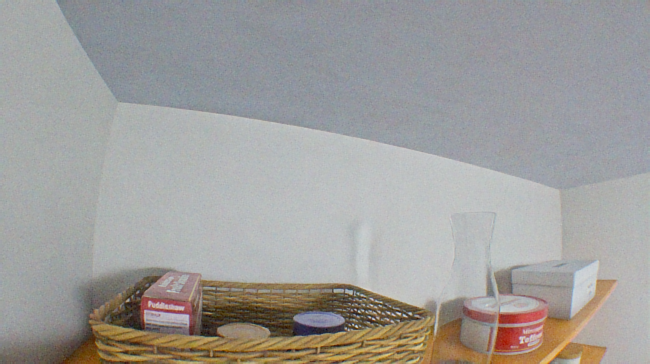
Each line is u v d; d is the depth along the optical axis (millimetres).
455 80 314
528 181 816
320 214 503
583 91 257
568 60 213
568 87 262
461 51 256
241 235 445
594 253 726
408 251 561
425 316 271
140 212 388
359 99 397
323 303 449
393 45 266
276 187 481
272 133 495
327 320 278
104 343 143
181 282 274
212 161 447
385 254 539
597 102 269
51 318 197
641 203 537
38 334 162
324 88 371
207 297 379
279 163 491
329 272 490
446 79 316
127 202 381
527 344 325
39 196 196
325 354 204
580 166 585
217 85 365
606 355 522
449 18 211
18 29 110
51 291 208
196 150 440
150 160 407
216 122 460
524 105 340
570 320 397
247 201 459
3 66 107
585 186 813
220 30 249
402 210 572
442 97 363
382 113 438
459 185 654
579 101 284
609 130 337
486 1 178
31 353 139
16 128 145
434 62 285
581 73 224
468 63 274
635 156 417
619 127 313
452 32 229
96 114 320
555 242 866
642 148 360
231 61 307
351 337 212
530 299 417
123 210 377
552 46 202
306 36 262
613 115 284
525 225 767
